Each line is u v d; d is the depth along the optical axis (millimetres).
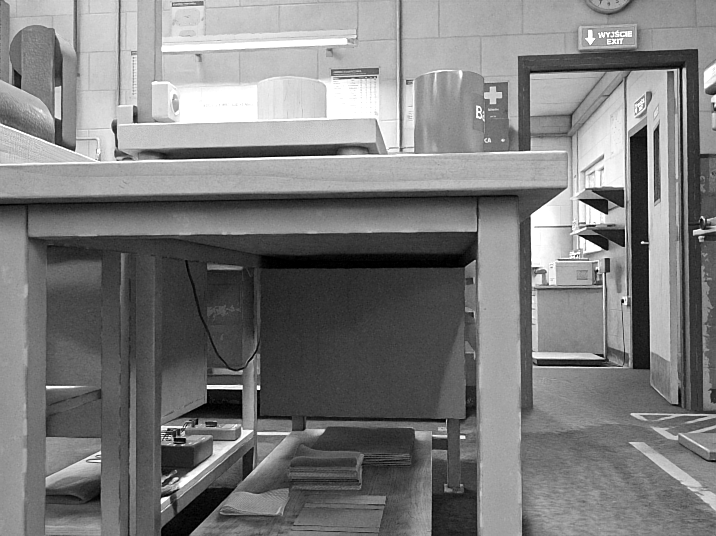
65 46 1324
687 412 4054
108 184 774
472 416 3951
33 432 836
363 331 2057
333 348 2066
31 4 4612
